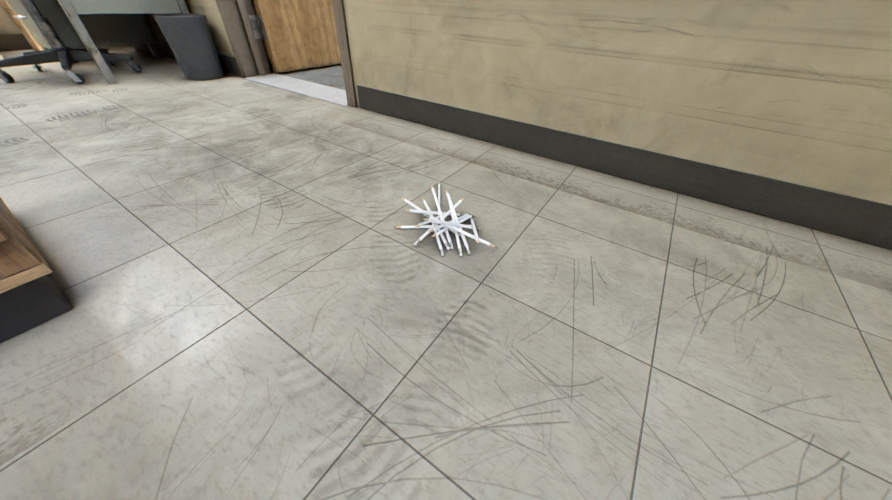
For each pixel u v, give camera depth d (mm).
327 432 388
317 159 1011
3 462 352
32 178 850
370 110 1444
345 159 1018
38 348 461
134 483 341
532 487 351
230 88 1672
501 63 1010
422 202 825
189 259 622
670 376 463
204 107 1397
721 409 427
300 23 1956
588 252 685
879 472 375
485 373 456
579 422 407
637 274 635
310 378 441
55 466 351
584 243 710
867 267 679
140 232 684
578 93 930
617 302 573
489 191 885
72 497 330
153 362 451
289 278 591
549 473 362
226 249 650
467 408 416
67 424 384
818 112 686
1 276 421
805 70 666
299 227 719
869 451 393
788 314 566
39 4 1795
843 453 390
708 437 399
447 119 1232
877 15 584
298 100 1538
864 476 371
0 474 343
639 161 929
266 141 1114
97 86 1608
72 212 733
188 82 1741
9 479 340
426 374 451
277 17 1837
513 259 658
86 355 456
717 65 736
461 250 661
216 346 474
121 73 1853
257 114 1346
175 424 388
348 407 412
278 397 419
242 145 1078
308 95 1603
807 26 635
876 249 732
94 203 766
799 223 798
